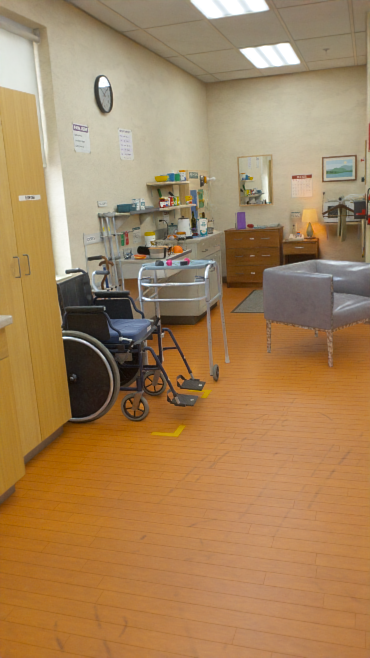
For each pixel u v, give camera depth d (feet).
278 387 13.489
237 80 26.140
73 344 11.670
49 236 10.654
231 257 26.670
